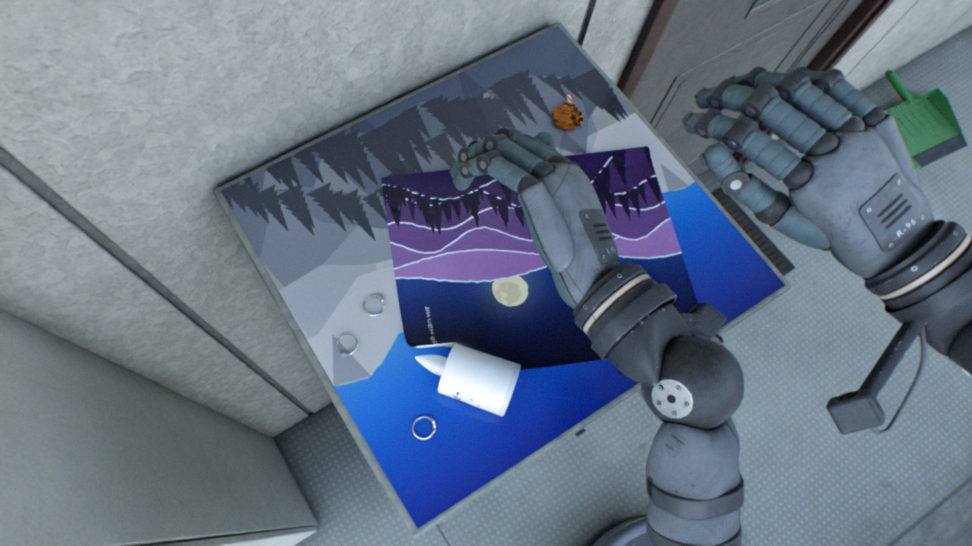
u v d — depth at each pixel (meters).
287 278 0.490
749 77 0.355
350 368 0.466
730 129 0.341
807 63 1.303
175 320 0.689
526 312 0.485
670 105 1.049
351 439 1.401
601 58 0.723
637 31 0.715
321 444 1.396
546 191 0.352
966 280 0.317
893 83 1.733
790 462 1.409
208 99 0.441
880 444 1.429
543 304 0.488
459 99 0.554
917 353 1.509
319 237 0.503
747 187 0.346
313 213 0.510
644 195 0.524
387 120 0.544
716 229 0.516
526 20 0.575
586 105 0.556
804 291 1.558
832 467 1.408
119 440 0.584
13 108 0.361
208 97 0.439
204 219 0.560
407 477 0.440
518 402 0.461
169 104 0.425
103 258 0.526
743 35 0.965
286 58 0.449
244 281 0.703
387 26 0.479
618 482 1.384
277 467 1.251
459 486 0.439
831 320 1.532
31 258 0.476
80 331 0.600
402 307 0.484
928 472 1.410
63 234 0.474
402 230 0.506
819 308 1.543
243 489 0.909
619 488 1.380
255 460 1.095
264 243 0.500
